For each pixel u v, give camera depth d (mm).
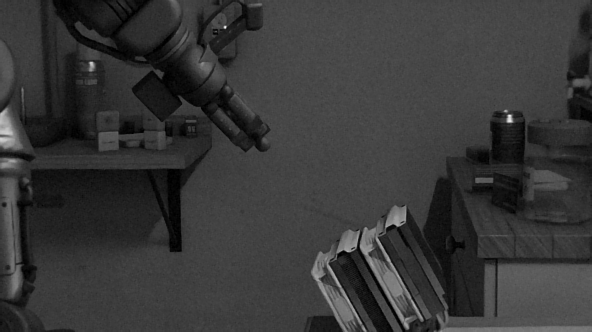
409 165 2461
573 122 1637
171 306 2555
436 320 1419
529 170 1639
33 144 2306
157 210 2523
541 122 1638
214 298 2544
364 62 2434
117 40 761
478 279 1682
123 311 2566
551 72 2405
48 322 2585
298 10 2428
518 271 1586
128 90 2486
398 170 2465
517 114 2056
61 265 2561
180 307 2553
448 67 2421
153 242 2535
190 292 2546
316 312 2529
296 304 2530
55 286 2570
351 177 2475
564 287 1585
